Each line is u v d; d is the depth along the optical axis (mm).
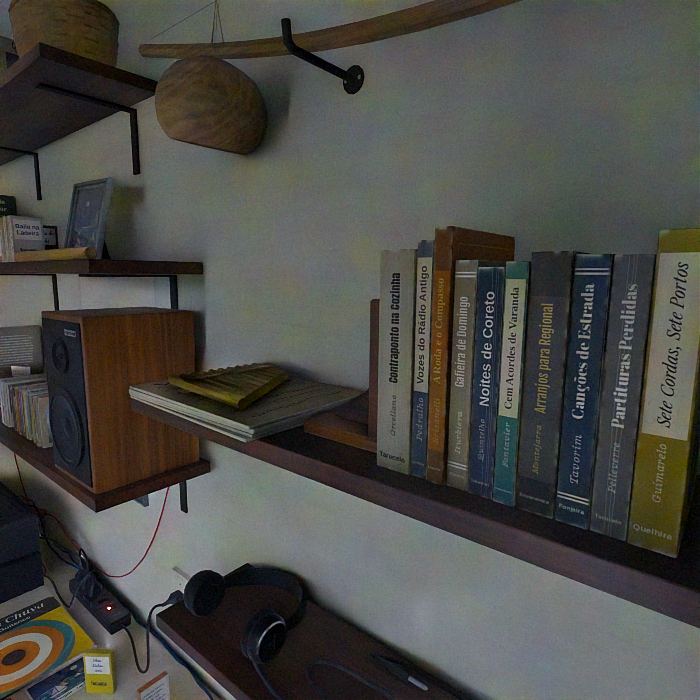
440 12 499
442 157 634
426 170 651
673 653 524
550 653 614
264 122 769
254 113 736
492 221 600
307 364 841
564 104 533
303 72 772
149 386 751
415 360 452
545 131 548
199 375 730
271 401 666
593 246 530
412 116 655
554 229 554
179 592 1205
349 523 818
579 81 521
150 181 1107
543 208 559
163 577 1287
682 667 520
